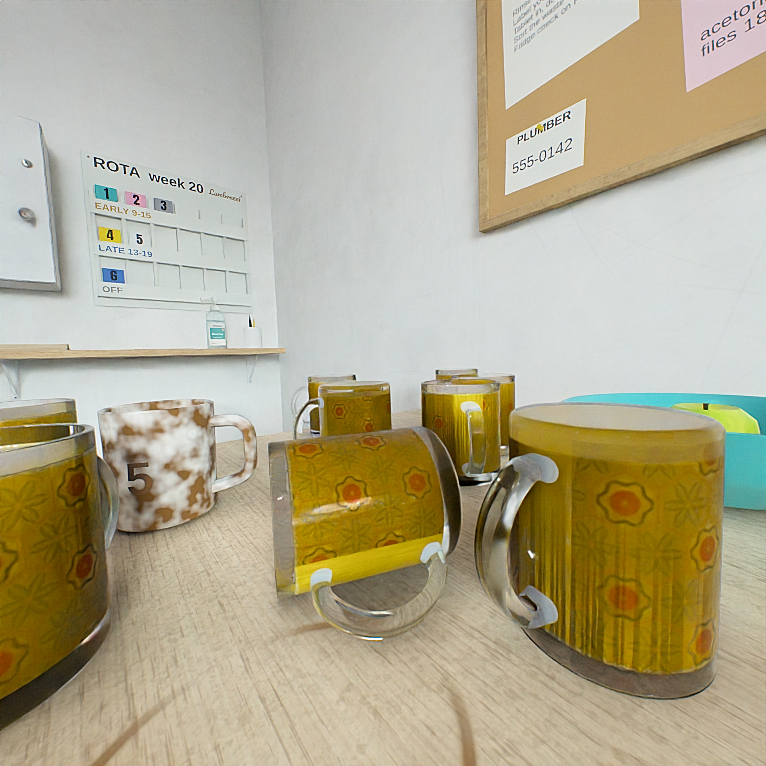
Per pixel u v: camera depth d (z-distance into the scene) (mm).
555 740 111
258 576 200
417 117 840
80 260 1168
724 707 119
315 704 125
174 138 1326
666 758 105
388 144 927
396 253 933
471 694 127
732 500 253
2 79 1043
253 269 1530
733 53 418
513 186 646
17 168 967
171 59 1311
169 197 1317
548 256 620
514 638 151
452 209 778
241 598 182
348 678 135
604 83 524
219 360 1455
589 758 106
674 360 493
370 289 1034
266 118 1534
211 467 288
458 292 781
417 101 836
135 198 1243
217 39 1408
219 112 1422
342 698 127
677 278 484
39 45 1090
